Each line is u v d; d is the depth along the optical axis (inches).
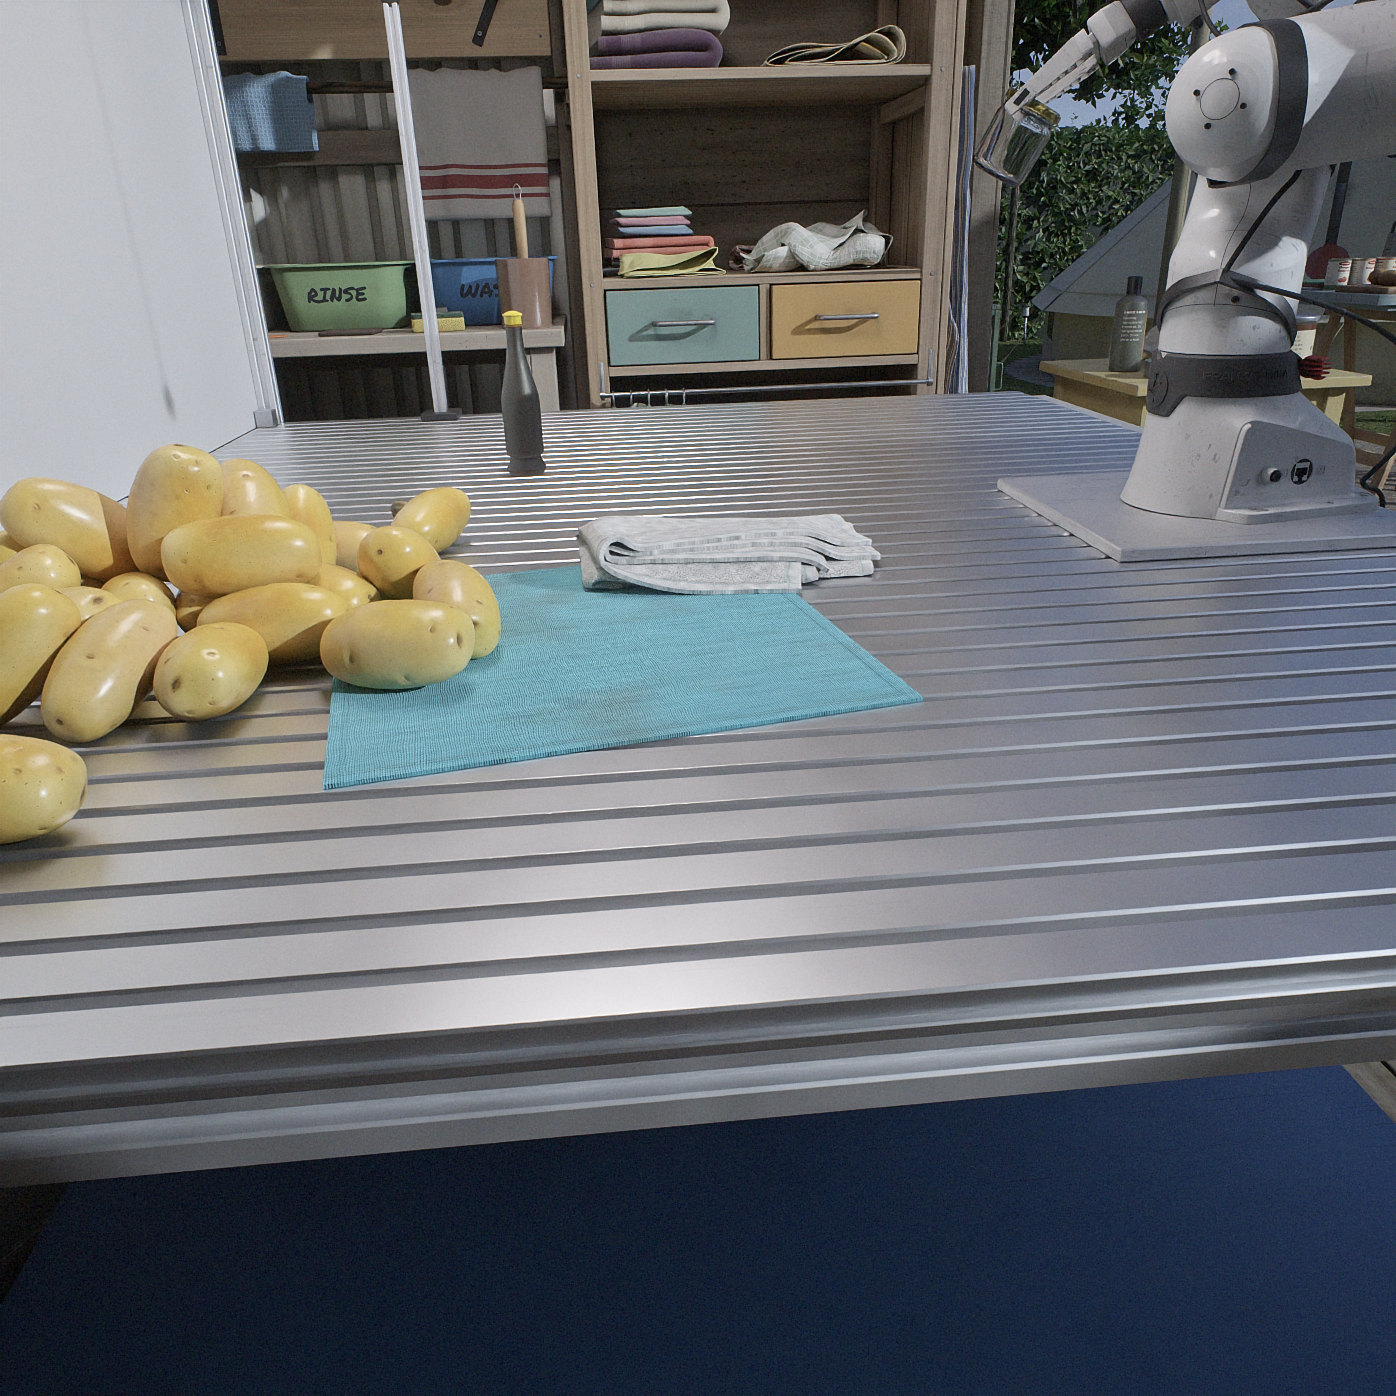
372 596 29.48
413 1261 33.90
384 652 25.13
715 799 20.93
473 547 39.22
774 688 25.75
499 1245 34.35
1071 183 401.88
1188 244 37.00
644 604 32.07
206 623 27.37
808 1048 15.96
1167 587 32.44
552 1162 37.41
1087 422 60.79
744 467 51.77
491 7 85.12
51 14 45.32
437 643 25.12
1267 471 37.38
